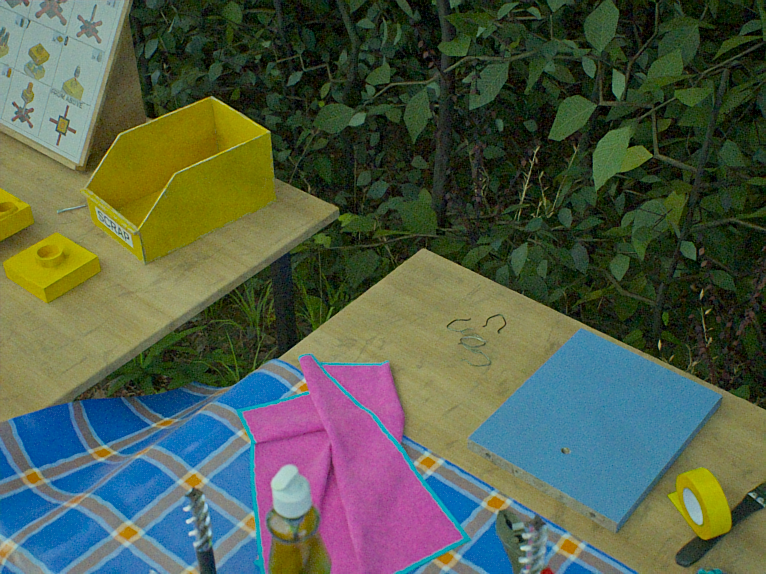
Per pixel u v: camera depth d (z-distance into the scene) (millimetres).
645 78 2029
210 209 1609
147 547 1182
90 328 1468
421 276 1547
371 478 1239
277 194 1712
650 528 1196
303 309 2674
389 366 1402
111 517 1207
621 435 1279
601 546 1178
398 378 1385
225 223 1644
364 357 1416
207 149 1746
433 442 1299
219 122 1717
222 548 1180
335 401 1341
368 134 2694
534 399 1327
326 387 1361
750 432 1305
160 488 1242
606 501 1203
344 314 1484
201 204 1592
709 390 1336
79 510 1221
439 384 1376
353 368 1396
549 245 1954
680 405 1317
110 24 1709
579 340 1410
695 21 1759
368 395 1356
